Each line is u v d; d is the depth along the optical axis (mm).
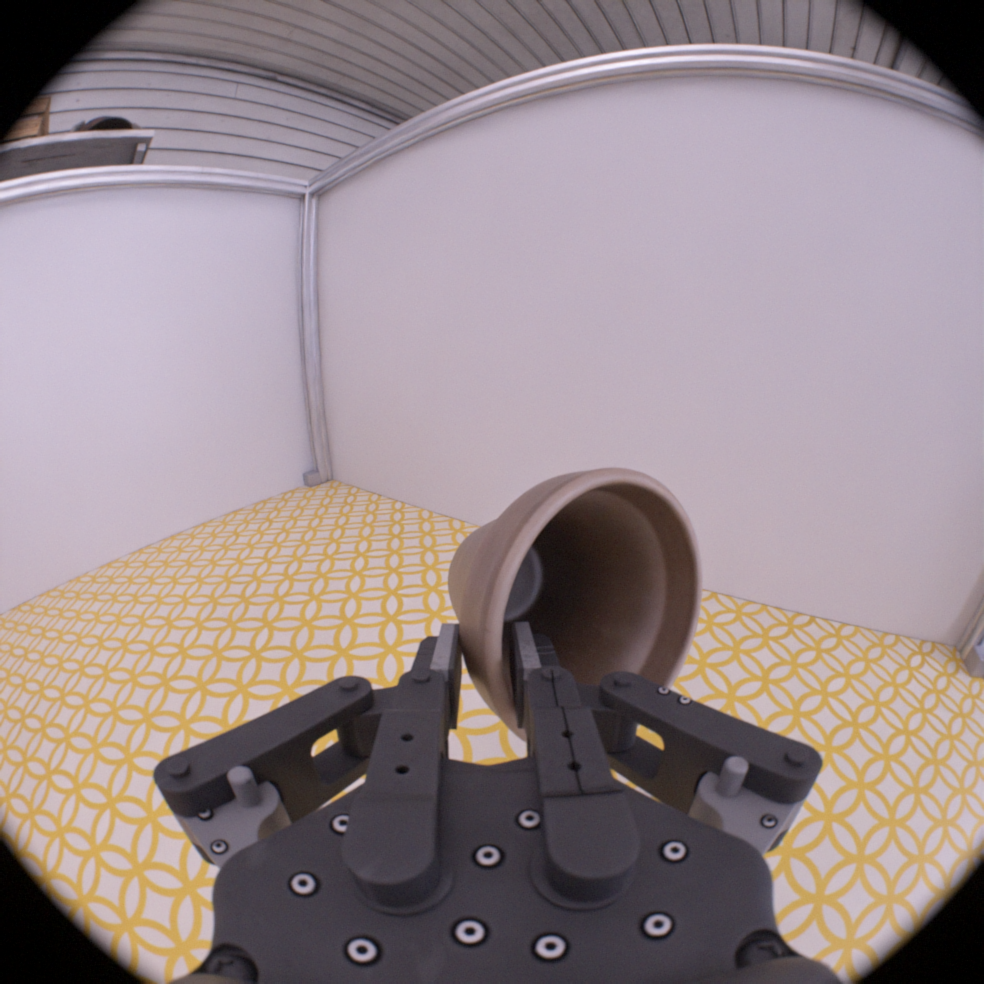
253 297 546
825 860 101
